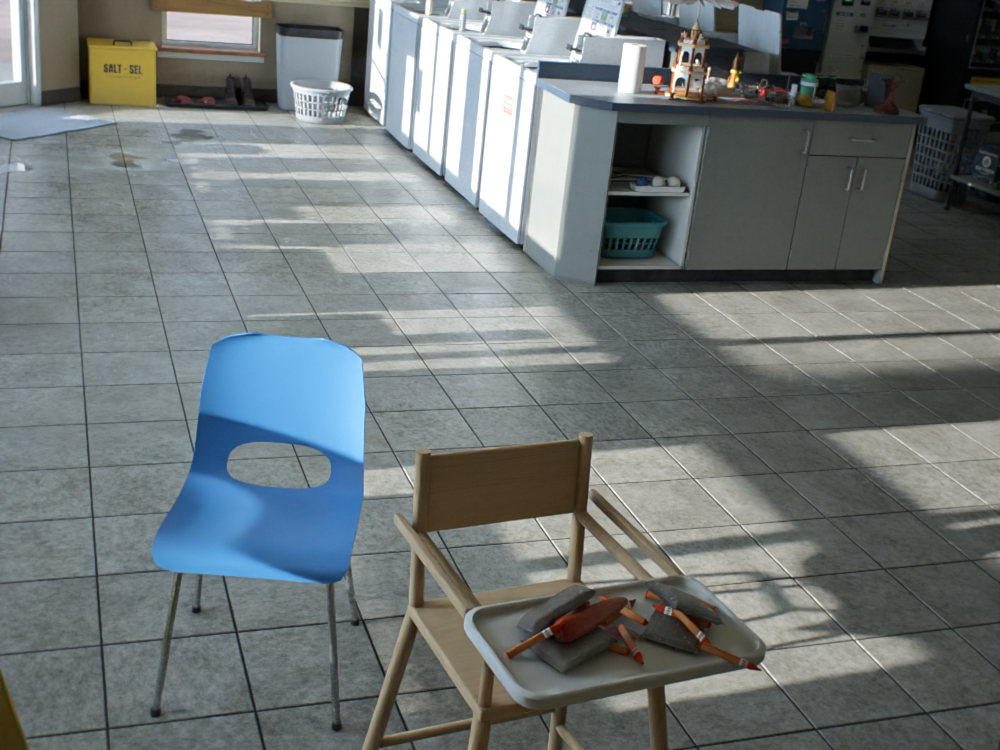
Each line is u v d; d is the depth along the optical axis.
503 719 2.568
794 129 6.208
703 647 1.924
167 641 2.765
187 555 2.659
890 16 11.027
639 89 6.118
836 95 6.196
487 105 7.091
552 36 7.056
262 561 2.674
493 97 6.902
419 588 2.276
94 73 8.988
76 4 8.871
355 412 2.983
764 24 6.853
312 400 2.991
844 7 10.740
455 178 7.642
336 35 9.448
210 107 9.334
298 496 2.976
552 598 1.963
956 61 10.939
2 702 2.241
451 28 8.148
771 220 6.366
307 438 3.010
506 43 7.546
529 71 6.395
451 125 7.694
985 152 8.441
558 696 1.791
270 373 2.979
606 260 6.270
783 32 10.622
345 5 9.729
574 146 5.988
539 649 1.891
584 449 2.348
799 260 6.515
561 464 2.346
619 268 6.208
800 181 6.334
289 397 2.990
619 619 2.015
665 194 6.156
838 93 6.448
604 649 1.931
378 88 9.377
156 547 2.652
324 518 2.882
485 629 1.949
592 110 5.903
